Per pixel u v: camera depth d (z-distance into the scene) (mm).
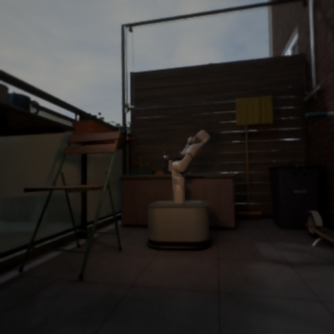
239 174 2578
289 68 2503
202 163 2665
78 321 765
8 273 1166
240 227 2131
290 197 2016
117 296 922
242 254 1394
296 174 2003
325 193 2074
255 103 2316
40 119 784
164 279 1069
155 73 2809
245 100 2332
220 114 2638
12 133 954
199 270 1165
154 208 1531
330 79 1941
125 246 1594
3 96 700
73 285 1023
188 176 2073
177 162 1704
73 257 1388
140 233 1960
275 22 3609
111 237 1842
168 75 2775
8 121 797
